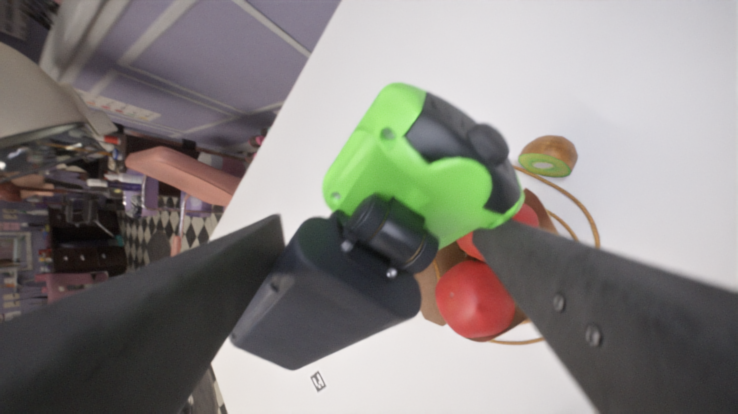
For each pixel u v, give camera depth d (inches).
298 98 22.24
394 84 2.61
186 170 42.08
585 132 11.36
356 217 2.91
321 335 4.23
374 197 2.93
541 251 2.35
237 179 49.59
